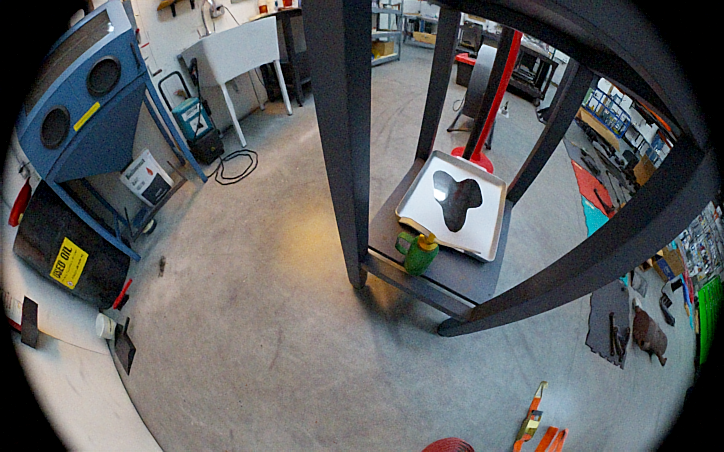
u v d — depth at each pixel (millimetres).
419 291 494
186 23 570
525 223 932
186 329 661
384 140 1267
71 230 331
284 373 613
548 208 993
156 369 530
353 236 421
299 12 914
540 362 571
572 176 1198
